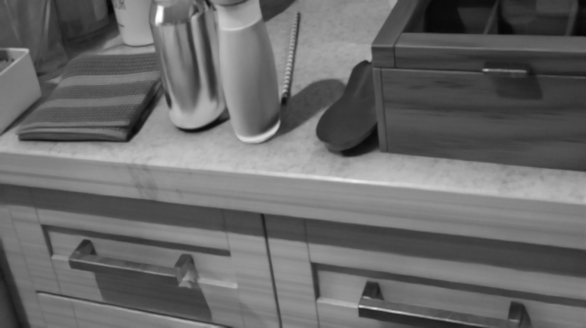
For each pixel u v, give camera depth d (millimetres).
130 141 791
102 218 841
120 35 1022
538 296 661
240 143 745
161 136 786
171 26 728
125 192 782
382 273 721
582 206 583
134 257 856
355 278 737
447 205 631
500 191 609
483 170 635
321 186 676
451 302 702
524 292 666
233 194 723
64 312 943
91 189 801
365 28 890
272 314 796
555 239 604
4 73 858
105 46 1002
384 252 702
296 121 756
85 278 898
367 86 766
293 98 794
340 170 676
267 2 1010
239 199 722
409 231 681
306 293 763
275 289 785
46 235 900
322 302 760
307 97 790
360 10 932
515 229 615
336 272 744
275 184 697
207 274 819
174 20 726
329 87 797
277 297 790
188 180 739
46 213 877
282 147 724
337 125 729
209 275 818
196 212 778
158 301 862
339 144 694
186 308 847
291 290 770
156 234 816
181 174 739
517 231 615
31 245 913
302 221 726
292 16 959
